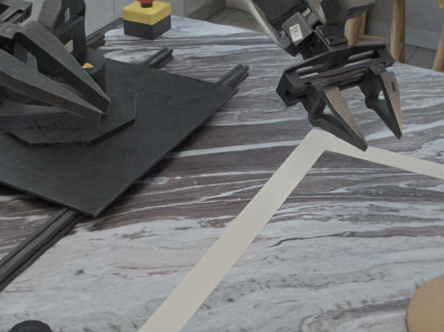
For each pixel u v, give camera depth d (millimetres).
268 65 1316
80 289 822
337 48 844
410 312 774
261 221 930
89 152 1017
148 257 870
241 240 898
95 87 471
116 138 1049
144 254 875
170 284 830
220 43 1398
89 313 789
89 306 798
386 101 848
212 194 979
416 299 791
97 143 1037
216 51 1366
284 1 896
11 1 517
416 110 1178
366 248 884
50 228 882
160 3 1429
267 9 901
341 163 1044
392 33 2630
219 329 771
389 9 3233
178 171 1026
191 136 1106
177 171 1026
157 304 803
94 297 811
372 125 1136
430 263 859
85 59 1079
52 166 987
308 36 860
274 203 962
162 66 1311
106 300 807
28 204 958
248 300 809
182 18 1506
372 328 770
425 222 927
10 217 934
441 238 899
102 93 471
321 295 815
